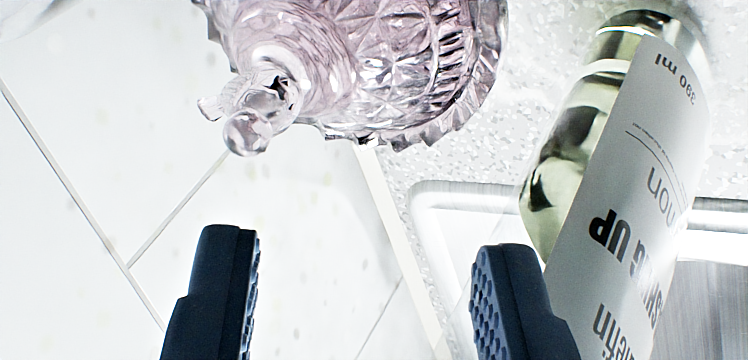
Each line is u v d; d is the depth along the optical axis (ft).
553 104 1.175
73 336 0.921
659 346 1.722
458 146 1.309
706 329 2.085
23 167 0.854
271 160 1.202
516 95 1.192
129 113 0.970
